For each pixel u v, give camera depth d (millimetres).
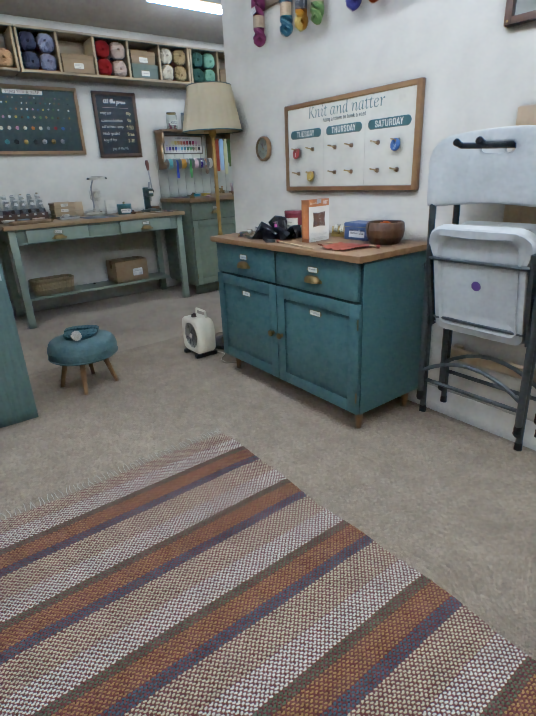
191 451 1986
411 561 1385
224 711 1014
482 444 1947
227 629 1198
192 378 2718
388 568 1360
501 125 1690
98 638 1190
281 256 2144
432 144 1916
